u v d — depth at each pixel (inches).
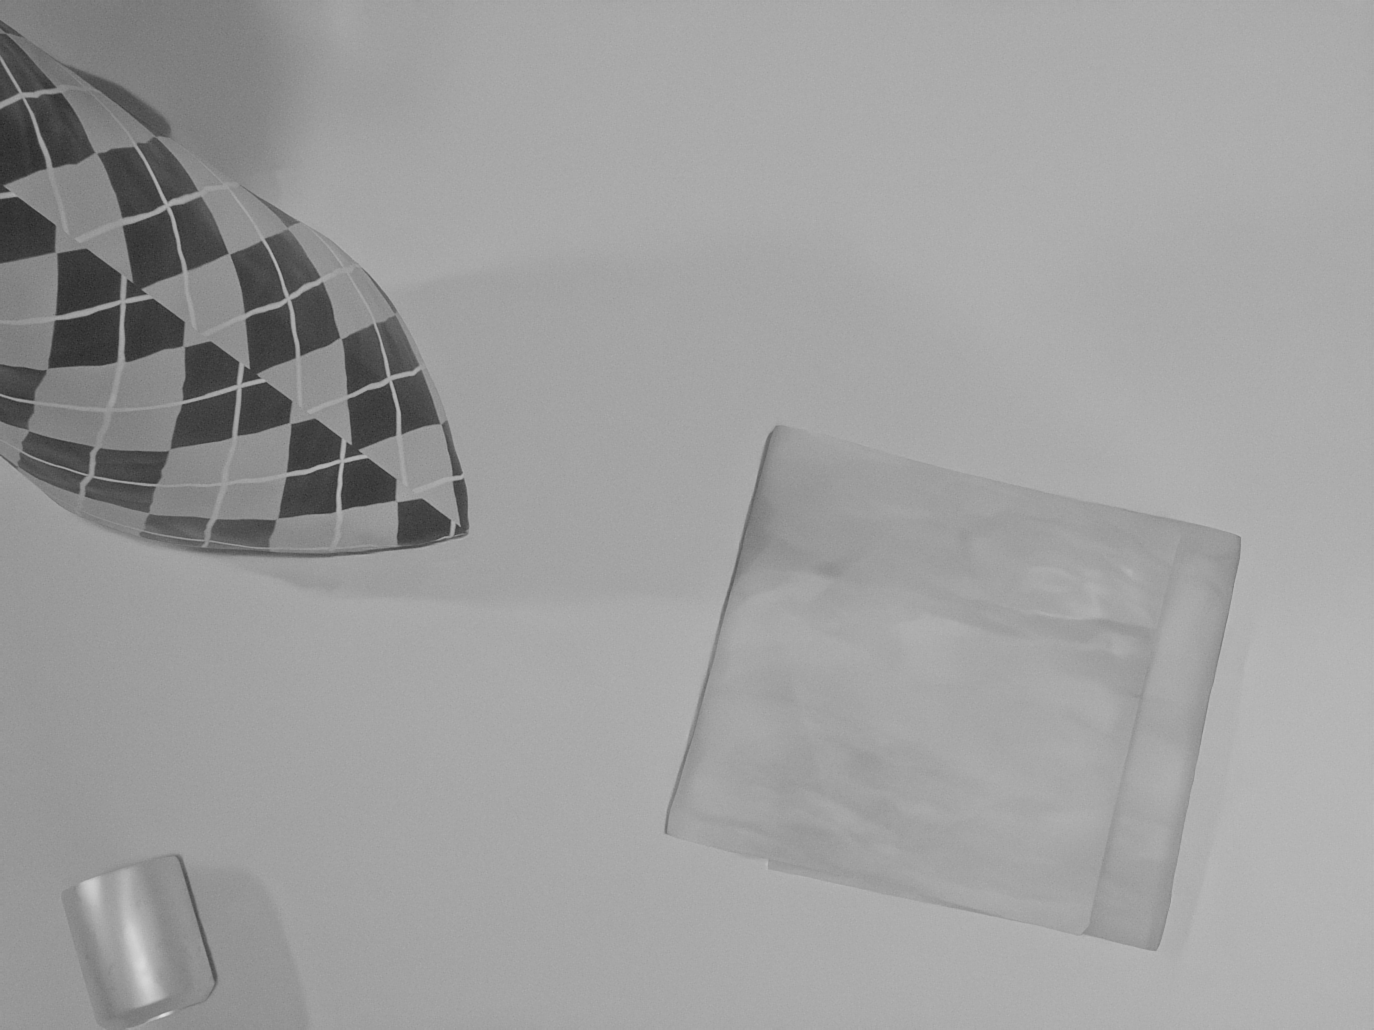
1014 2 23.43
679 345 22.82
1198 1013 21.74
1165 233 23.02
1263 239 23.02
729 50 23.34
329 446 20.86
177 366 18.84
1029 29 23.38
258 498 20.68
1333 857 21.99
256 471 20.38
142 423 19.04
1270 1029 21.71
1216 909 21.90
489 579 22.42
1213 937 21.86
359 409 21.03
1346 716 22.21
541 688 22.24
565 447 22.64
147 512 20.43
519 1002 21.74
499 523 22.51
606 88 23.26
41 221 16.98
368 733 22.16
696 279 22.93
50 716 22.18
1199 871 21.96
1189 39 23.37
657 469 22.61
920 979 21.78
